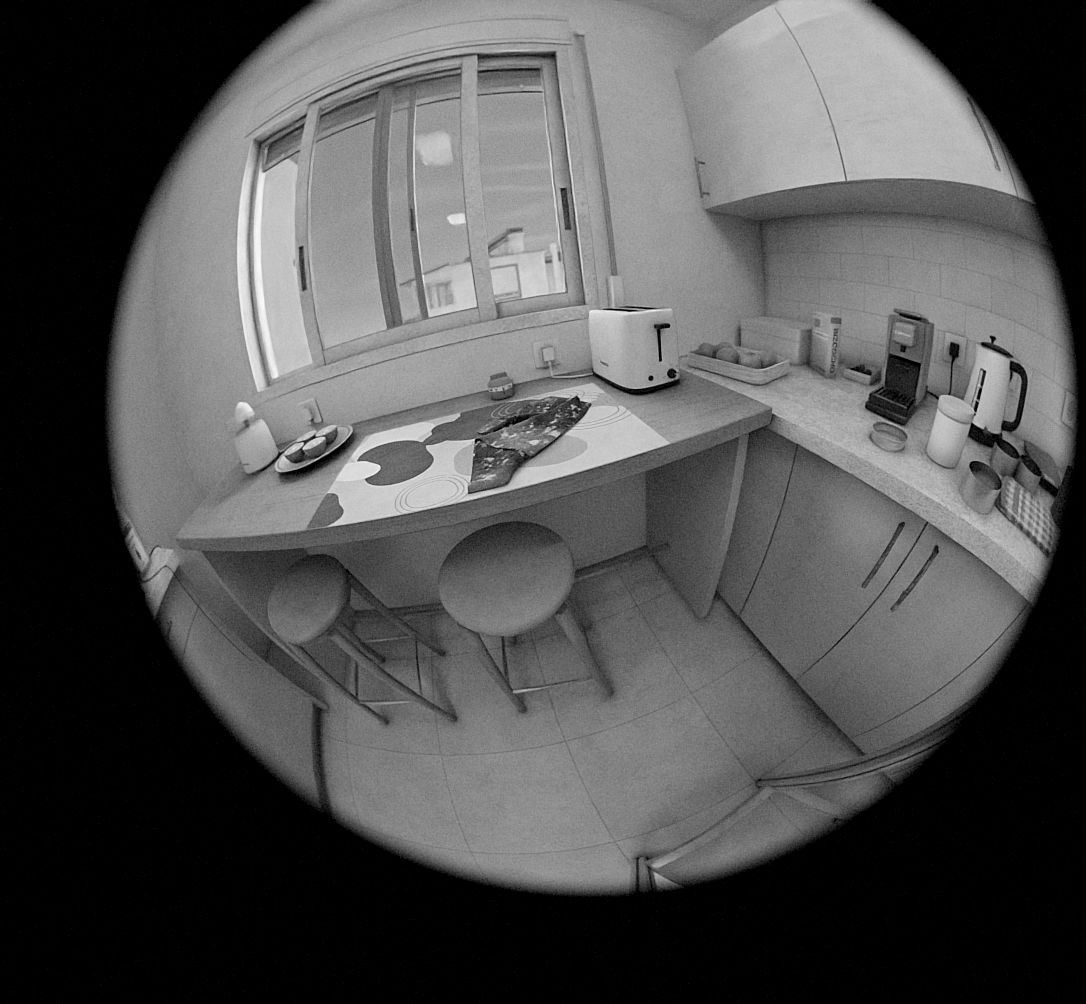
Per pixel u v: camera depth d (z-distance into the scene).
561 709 0.663
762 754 0.357
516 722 0.606
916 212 0.376
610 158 0.778
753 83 0.457
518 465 0.480
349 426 0.677
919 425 0.403
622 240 0.890
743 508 0.782
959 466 0.248
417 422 0.711
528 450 0.497
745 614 0.799
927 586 0.222
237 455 0.586
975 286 0.268
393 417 0.771
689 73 0.632
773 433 0.634
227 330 0.469
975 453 0.245
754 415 0.550
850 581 0.416
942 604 0.171
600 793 0.345
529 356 0.916
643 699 0.678
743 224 1.012
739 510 0.801
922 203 0.304
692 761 0.416
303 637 0.309
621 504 1.236
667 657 0.822
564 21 0.474
